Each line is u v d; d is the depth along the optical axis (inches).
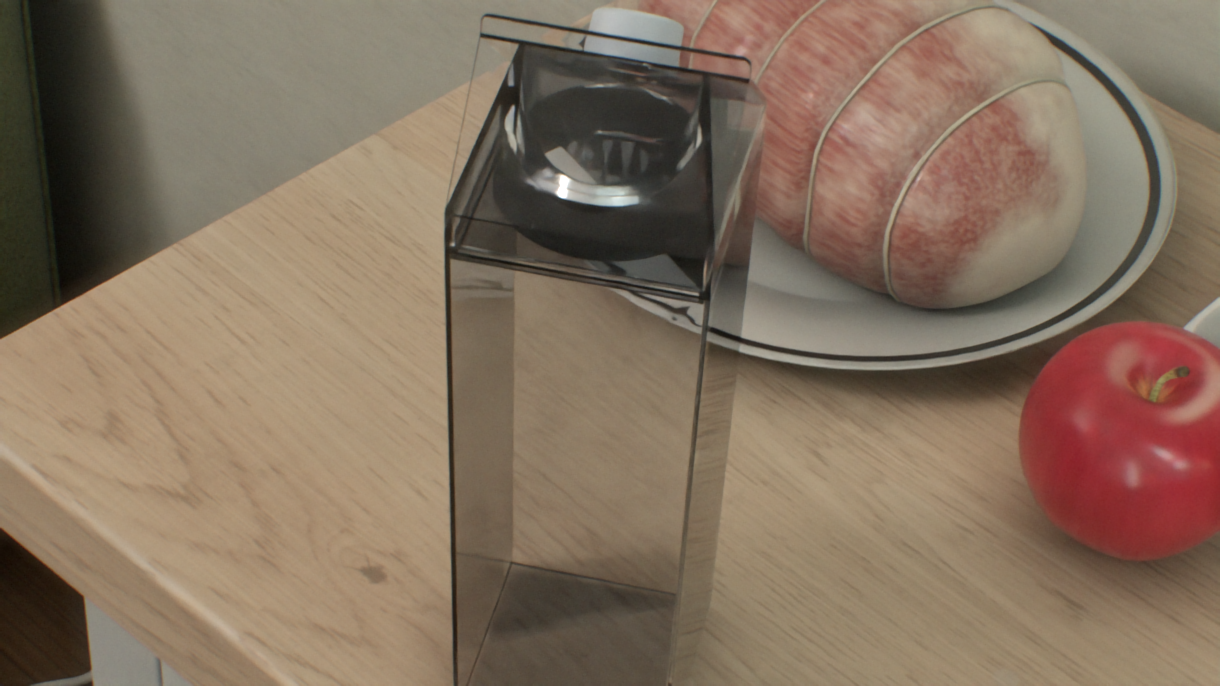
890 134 43.04
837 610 40.82
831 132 43.43
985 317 44.43
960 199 42.95
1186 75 52.07
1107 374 40.29
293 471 42.36
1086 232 45.99
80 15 78.04
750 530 41.86
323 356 44.11
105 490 41.95
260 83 73.42
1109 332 40.90
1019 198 43.33
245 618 40.31
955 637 40.55
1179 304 45.68
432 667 39.80
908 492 42.52
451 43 66.99
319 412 43.25
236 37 73.21
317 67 71.30
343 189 46.91
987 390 44.12
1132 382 40.58
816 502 42.31
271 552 41.21
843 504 42.30
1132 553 40.73
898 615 40.80
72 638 86.41
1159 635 40.73
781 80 44.01
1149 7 51.94
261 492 42.03
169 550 41.17
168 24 75.16
